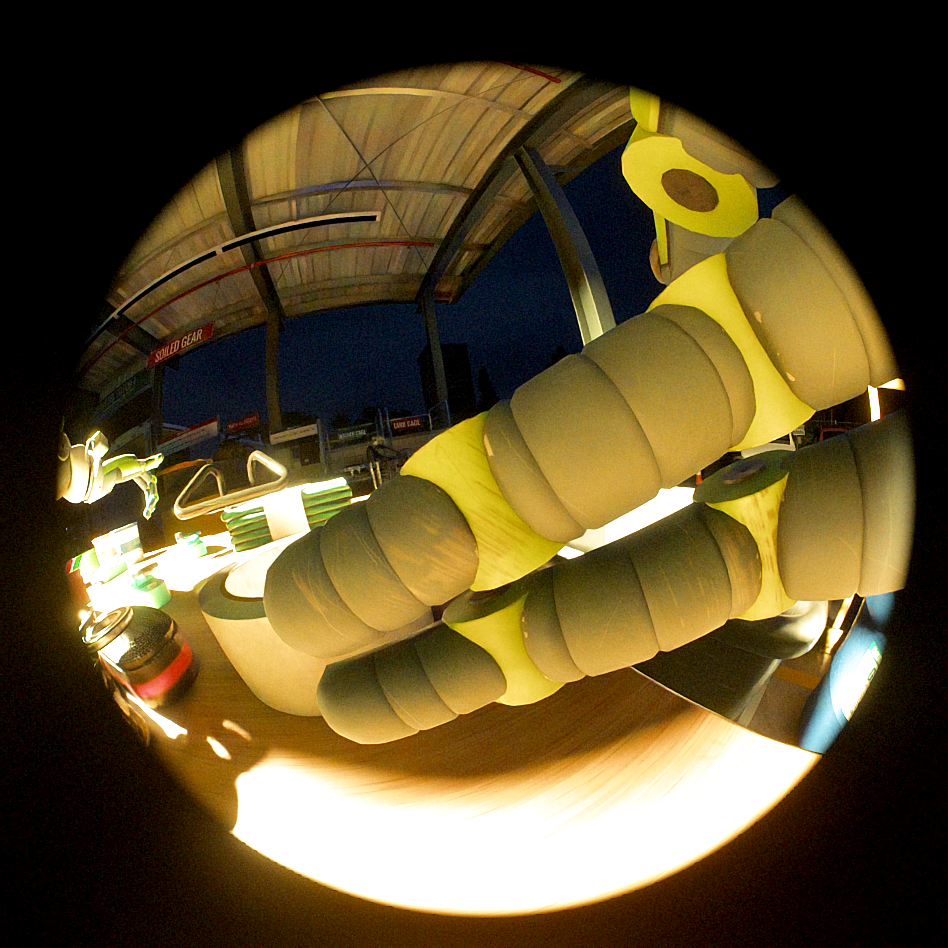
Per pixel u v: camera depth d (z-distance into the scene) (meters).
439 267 2.761
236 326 2.515
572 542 0.911
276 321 2.462
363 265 2.704
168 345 1.163
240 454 2.034
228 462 1.220
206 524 1.033
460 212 1.908
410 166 1.138
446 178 1.432
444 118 0.548
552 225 1.145
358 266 2.706
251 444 6.315
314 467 2.997
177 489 0.876
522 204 1.917
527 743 0.051
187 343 1.336
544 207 1.107
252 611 0.054
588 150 0.854
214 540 0.362
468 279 3.480
